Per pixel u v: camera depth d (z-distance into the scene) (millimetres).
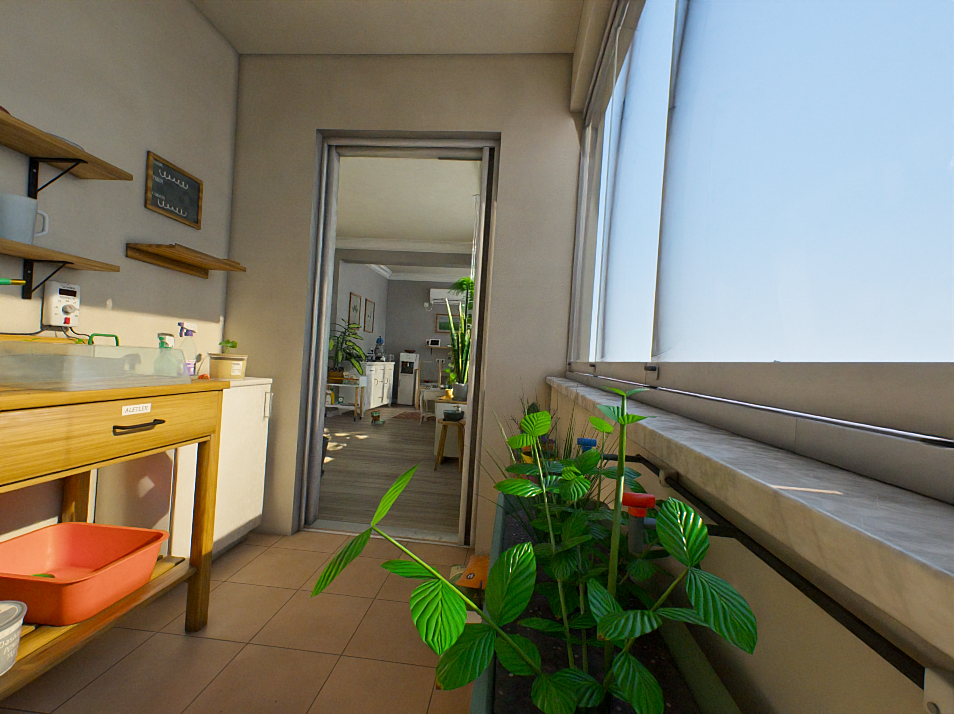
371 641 1474
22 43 1338
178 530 1645
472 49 2145
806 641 263
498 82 2161
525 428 392
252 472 2089
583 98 2009
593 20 1558
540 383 2134
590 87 1894
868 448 304
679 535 213
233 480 1950
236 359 1963
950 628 153
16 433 884
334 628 1531
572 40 2046
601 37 1635
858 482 288
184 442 1355
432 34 2064
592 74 1842
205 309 2156
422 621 200
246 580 1807
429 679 1319
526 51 2135
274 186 2273
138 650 1373
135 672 1284
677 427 507
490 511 2155
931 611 160
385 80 2217
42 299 1428
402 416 6771
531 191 2142
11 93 1316
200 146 2061
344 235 6099
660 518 223
